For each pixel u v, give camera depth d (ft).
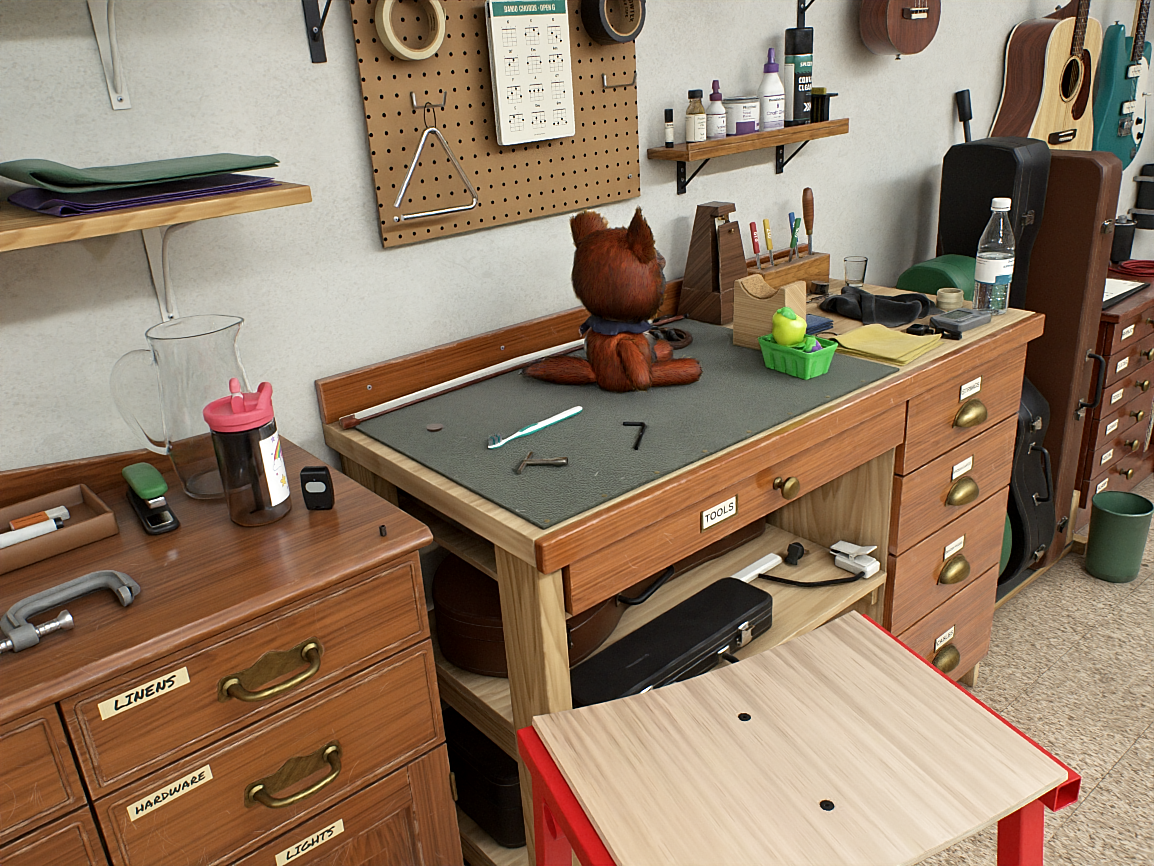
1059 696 6.777
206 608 3.193
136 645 3.017
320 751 3.612
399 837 4.024
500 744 4.693
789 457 4.538
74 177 3.174
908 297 5.907
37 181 3.119
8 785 2.890
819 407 4.615
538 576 3.691
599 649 5.046
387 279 4.882
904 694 3.113
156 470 3.847
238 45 4.121
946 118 7.860
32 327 3.884
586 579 3.829
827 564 5.698
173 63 3.972
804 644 3.420
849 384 4.836
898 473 5.329
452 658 4.960
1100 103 8.980
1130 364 8.400
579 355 5.549
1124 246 9.304
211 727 3.288
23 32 3.608
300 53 4.302
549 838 3.048
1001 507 6.283
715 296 5.943
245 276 4.400
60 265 3.892
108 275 4.020
